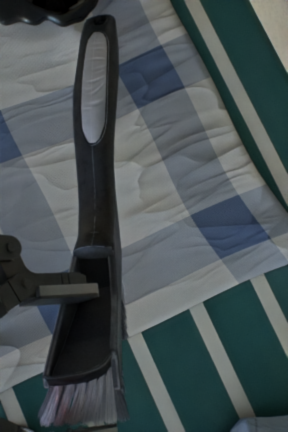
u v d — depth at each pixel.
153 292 0.525
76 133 0.460
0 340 0.519
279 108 0.552
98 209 0.453
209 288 0.525
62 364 0.406
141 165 0.543
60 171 0.543
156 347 0.518
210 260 0.529
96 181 0.456
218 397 0.511
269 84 0.556
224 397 0.511
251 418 0.498
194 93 0.554
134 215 0.536
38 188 0.540
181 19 0.567
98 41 0.481
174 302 0.523
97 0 0.552
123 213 0.536
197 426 0.507
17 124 0.550
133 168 0.543
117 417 0.395
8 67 0.559
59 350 0.413
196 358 0.516
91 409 0.396
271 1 0.852
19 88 0.555
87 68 0.471
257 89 0.555
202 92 0.554
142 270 0.528
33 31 0.564
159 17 0.565
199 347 0.518
